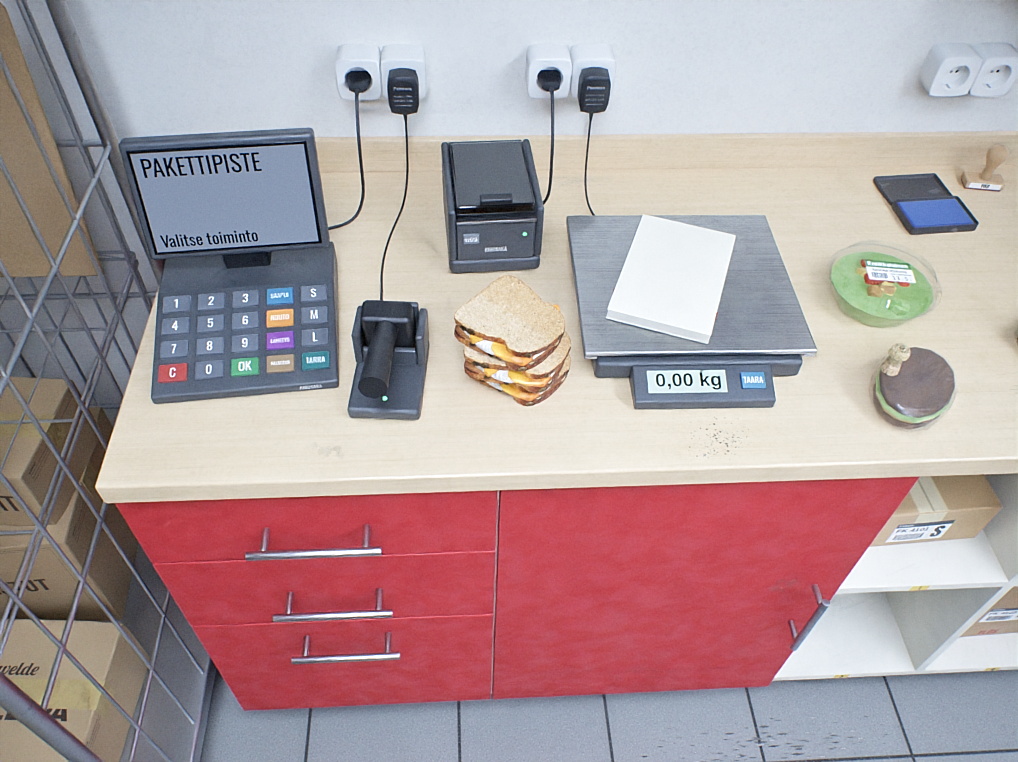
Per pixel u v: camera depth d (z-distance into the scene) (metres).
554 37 1.215
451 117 1.306
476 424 1.022
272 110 1.279
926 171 1.399
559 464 0.986
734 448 1.008
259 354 1.052
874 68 1.282
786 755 1.635
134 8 1.149
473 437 1.009
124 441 0.991
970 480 1.353
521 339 0.981
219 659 1.358
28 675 1.376
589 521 1.088
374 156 1.334
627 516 1.084
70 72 1.214
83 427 1.462
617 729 1.659
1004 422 1.046
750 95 1.306
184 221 1.042
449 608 1.262
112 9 1.149
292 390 1.042
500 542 1.117
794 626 1.357
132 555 1.678
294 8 1.162
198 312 1.075
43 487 1.348
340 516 1.045
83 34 1.173
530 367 0.991
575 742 1.641
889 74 1.291
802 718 1.683
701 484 1.035
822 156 1.382
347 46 1.201
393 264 1.211
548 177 1.360
